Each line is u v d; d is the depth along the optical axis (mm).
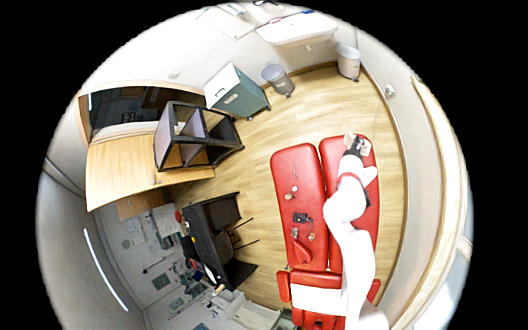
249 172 1661
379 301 940
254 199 1774
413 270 403
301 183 721
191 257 2277
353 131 753
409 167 426
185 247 1985
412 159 346
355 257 176
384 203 801
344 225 232
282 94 944
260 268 2225
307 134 1052
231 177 1882
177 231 3883
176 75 440
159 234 3325
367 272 155
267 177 1533
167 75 386
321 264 818
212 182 2192
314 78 650
